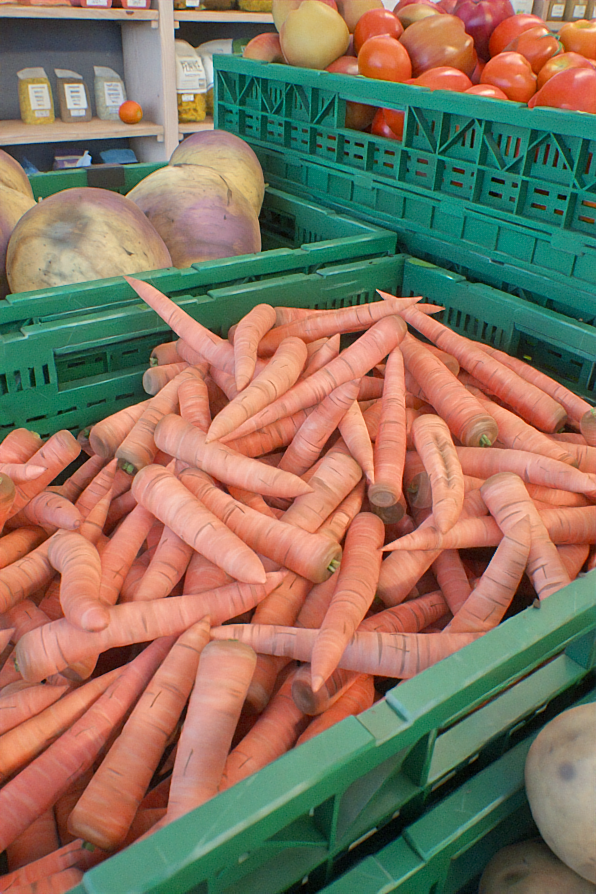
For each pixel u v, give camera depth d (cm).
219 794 22.6
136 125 192.9
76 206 58.0
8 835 29.6
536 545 39.5
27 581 39.7
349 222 74.6
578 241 58.2
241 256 63.1
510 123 60.3
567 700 35.1
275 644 34.8
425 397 54.8
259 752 32.9
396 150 72.7
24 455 48.1
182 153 79.5
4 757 31.9
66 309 55.0
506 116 60.4
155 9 181.2
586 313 60.7
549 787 26.9
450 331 58.1
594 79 57.1
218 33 213.8
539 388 56.0
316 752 24.0
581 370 61.5
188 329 52.0
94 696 34.4
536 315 59.4
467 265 68.0
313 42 78.8
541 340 63.8
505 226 63.4
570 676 33.6
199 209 66.8
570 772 26.5
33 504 45.7
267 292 62.2
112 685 34.3
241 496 44.0
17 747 32.3
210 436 39.2
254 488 42.3
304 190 84.3
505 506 40.6
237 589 35.9
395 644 34.3
